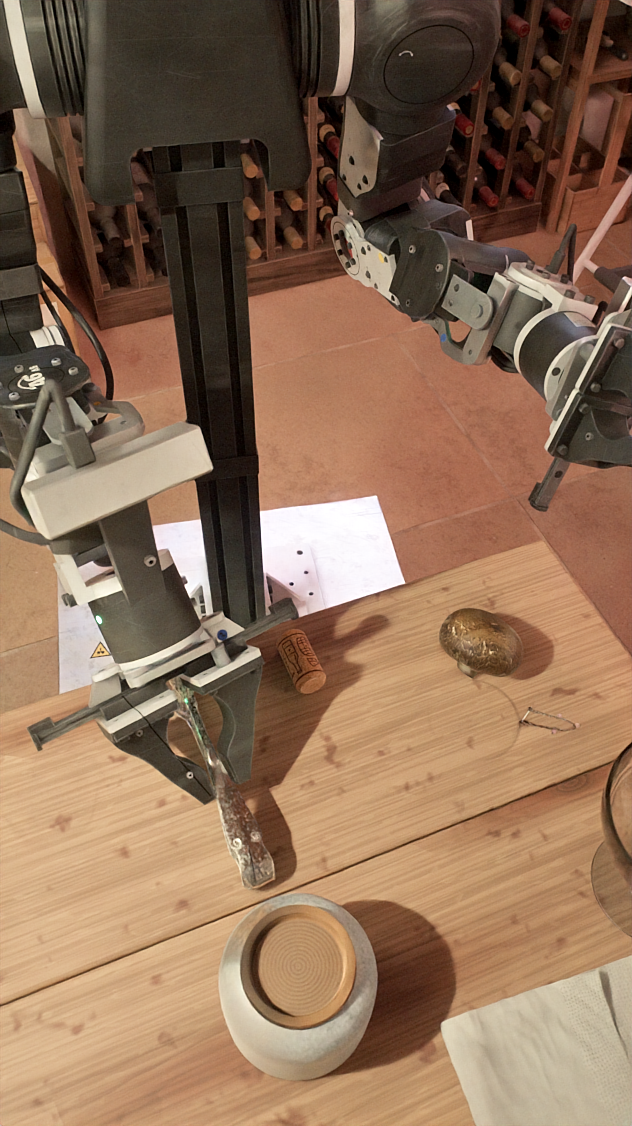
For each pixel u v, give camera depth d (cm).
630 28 240.9
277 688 63.0
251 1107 47.1
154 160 62.1
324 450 201.3
